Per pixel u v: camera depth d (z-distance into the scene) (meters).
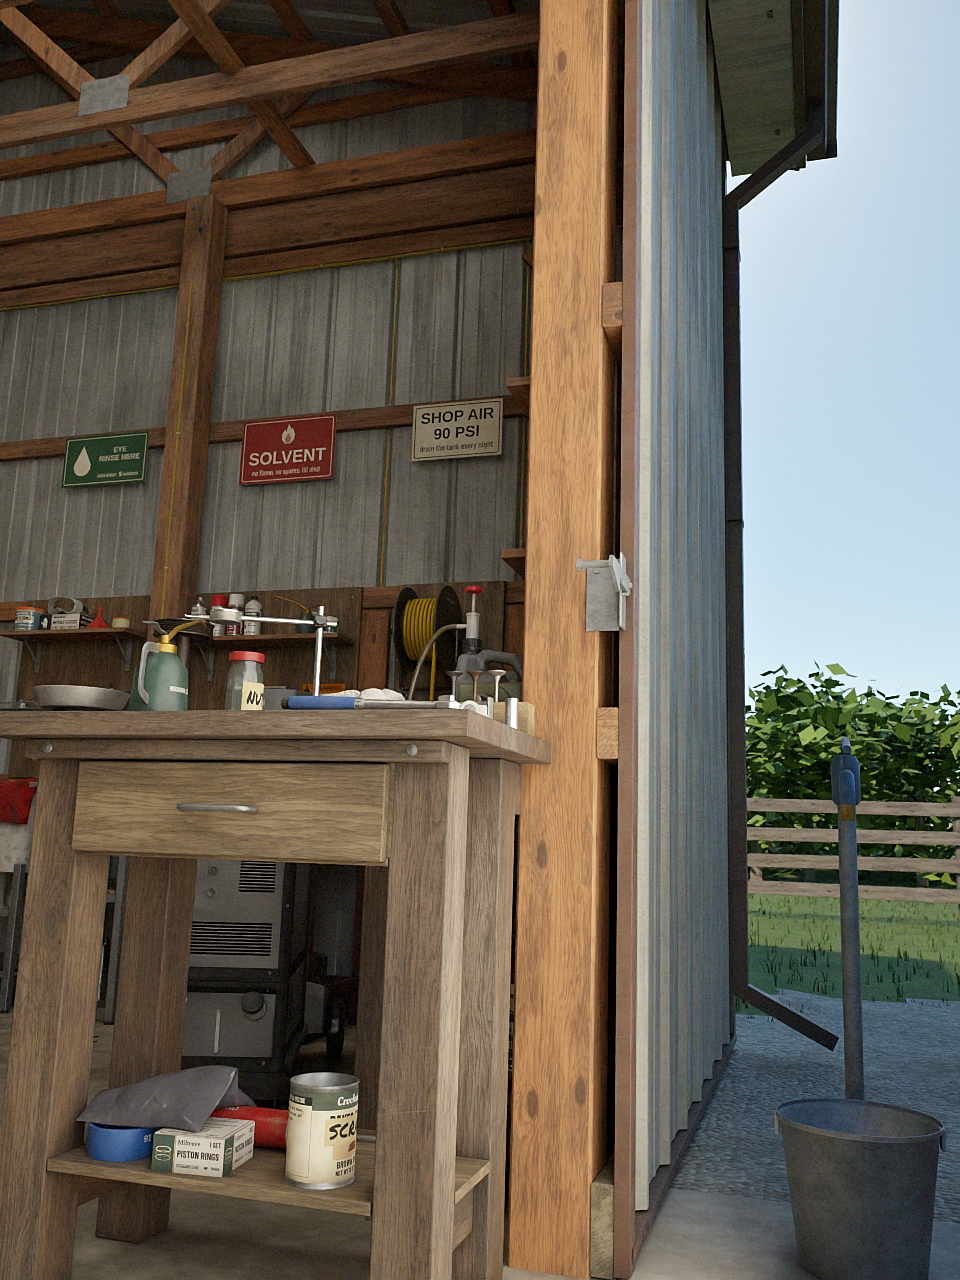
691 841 2.905
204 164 5.317
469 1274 1.666
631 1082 1.786
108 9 5.521
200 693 4.712
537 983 1.858
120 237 5.337
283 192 5.049
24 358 5.423
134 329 5.254
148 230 5.294
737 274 4.218
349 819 1.558
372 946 2.185
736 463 4.079
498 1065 1.739
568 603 1.969
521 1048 1.846
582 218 2.106
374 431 4.761
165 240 5.251
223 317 5.113
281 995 2.591
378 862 1.553
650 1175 2.107
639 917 2.031
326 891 4.428
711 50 4.024
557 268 2.101
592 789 1.893
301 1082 1.617
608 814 1.996
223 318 5.112
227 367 5.055
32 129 4.687
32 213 5.482
